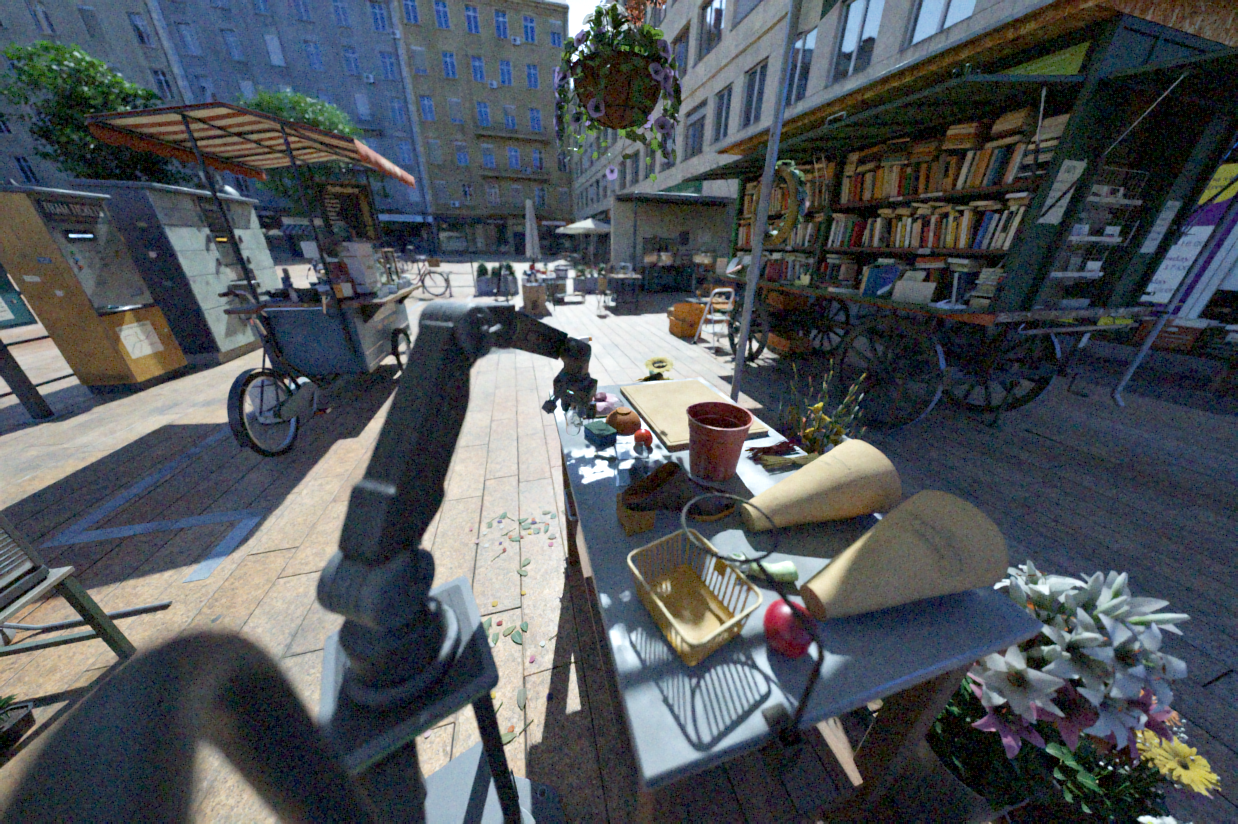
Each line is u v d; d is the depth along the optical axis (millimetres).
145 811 77
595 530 736
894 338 2987
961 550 550
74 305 3179
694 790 809
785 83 1273
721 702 462
